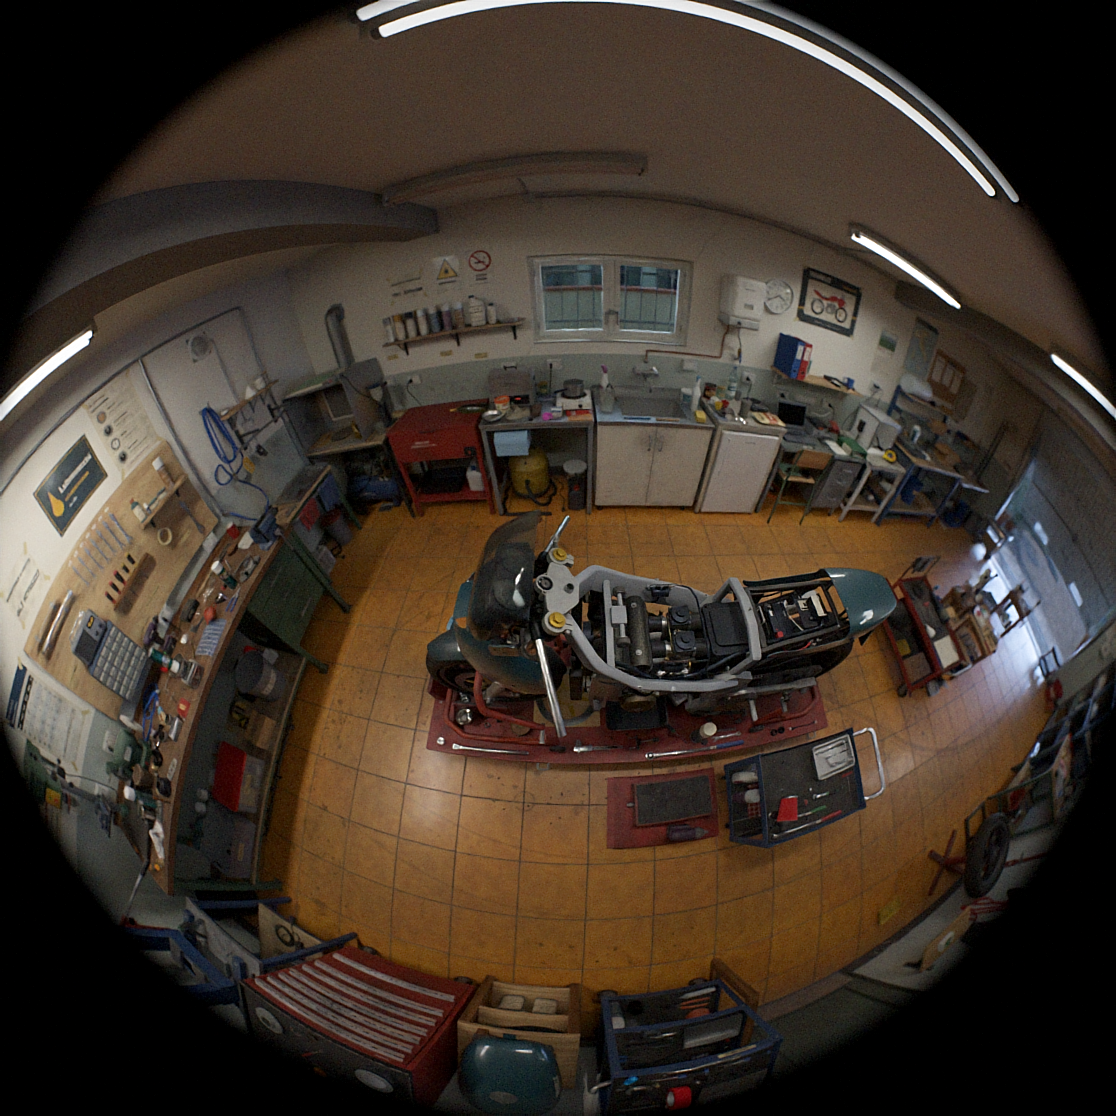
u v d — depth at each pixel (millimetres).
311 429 2328
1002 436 1410
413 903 889
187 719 704
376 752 1498
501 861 1115
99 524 513
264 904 495
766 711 1381
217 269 669
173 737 618
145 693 689
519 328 2141
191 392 1058
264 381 1578
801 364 1838
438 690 1524
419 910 864
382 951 613
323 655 1927
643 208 1389
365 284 1761
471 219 1481
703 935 705
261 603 1371
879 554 2238
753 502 2555
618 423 2110
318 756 1427
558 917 888
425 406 2535
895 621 1595
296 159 268
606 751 1358
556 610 790
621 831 1200
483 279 1840
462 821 1262
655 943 722
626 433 2185
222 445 1423
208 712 1154
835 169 304
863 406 2079
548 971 640
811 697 1375
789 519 2622
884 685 1440
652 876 1014
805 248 1319
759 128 278
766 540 2463
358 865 995
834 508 2557
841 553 2296
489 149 633
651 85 214
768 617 990
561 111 386
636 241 1588
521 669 809
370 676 1838
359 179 593
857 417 2205
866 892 521
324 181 485
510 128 481
